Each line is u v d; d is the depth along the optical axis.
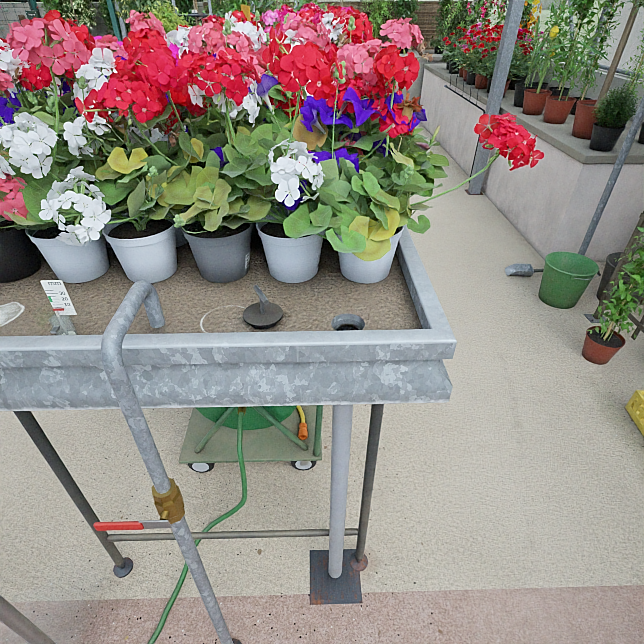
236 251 0.761
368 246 0.642
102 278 0.814
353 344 0.612
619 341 2.071
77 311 0.729
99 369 0.648
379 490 1.579
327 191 0.658
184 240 0.916
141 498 1.557
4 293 0.774
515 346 2.225
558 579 1.336
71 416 1.863
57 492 1.577
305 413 1.699
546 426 1.811
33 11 5.286
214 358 0.622
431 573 1.351
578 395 1.951
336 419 0.857
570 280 2.350
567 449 1.719
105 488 1.589
